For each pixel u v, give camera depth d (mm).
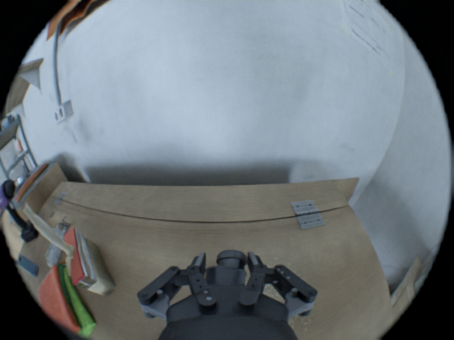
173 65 260
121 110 318
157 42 212
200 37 218
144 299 53
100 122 329
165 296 68
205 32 210
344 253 146
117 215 227
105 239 175
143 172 471
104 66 216
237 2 149
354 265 120
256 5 152
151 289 66
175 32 202
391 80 164
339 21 118
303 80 279
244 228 219
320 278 126
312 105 322
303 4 120
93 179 496
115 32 154
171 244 191
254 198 275
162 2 129
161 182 504
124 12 115
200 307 54
